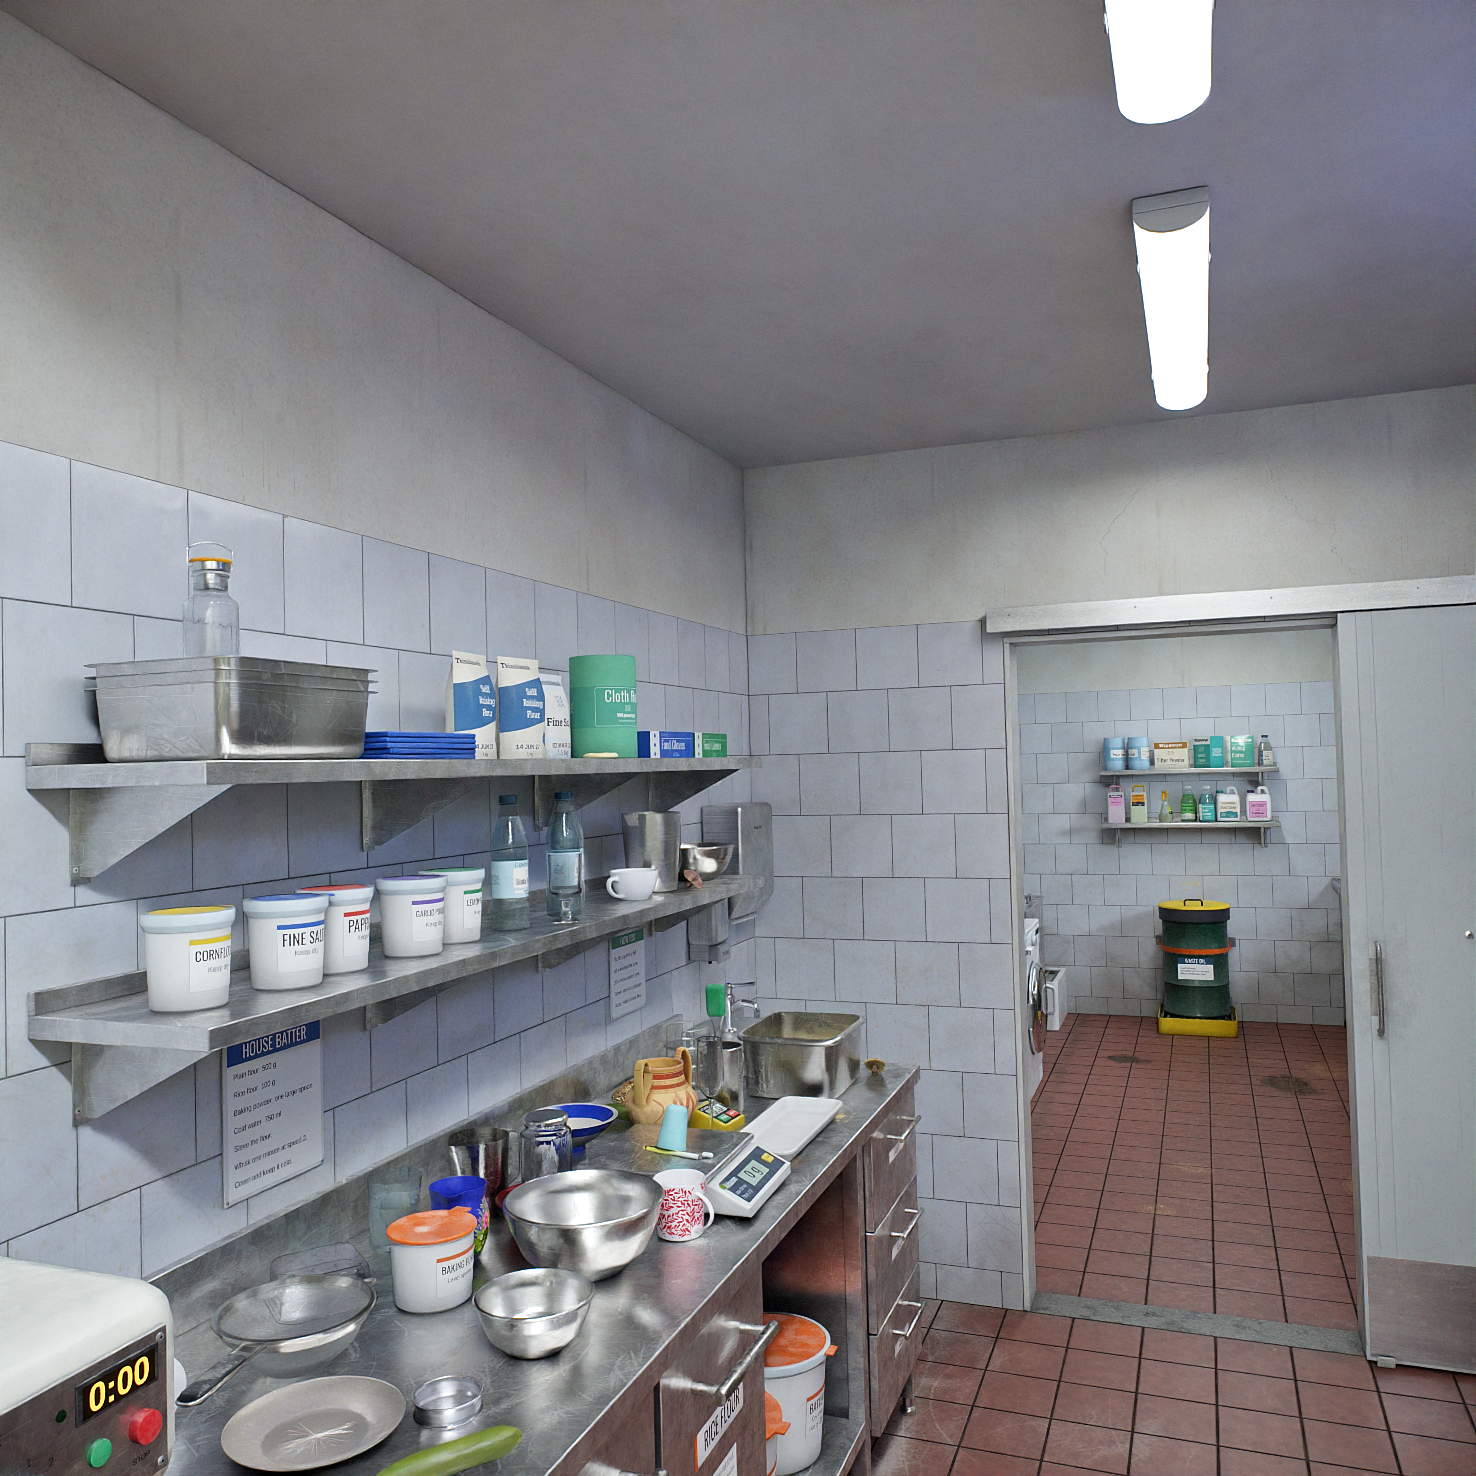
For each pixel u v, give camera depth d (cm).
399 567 232.5
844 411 347.0
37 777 156.0
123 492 173.0
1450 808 331.7
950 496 386.9
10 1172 153.3
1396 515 342.0
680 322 274.4
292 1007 158.8
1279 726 768.2
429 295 245.1
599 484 312.7
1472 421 335.8
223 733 154.4
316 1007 163.1
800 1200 224.7
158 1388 111.5
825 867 399.3
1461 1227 329.2
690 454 370.1
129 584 173.5
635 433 334.0
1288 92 185.2
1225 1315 367.7
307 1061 203.3
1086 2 161.9
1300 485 350.9
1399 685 336.6
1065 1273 401.0
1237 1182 482.1
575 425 301.5
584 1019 295.1
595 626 307.3
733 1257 197.6
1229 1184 480.1
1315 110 190.6
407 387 237.2
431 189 209.1
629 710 270.8
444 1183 203.3
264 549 198.9
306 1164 202.3
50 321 163.2
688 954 355.3
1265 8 164.2
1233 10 164.4
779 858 405.0
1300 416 351.2
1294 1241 422.5
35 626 159.2
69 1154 161.3
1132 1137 542.4
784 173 206.6
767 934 406.1
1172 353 283.4
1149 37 158.6
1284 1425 307.1
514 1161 228.5
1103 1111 583.3
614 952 309.7
